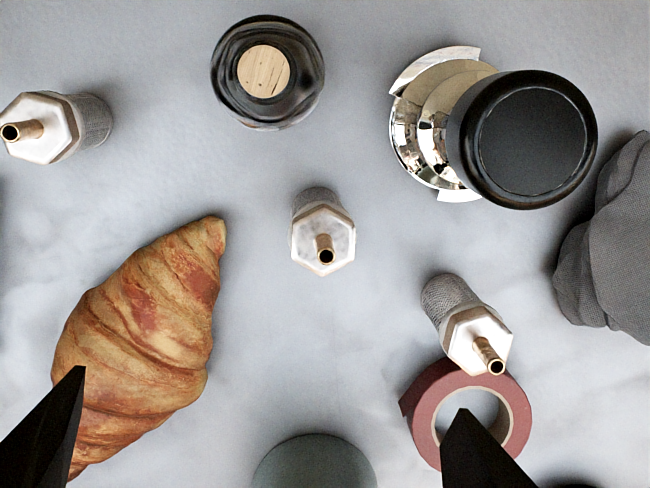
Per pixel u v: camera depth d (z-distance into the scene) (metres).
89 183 0.313
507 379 0.322
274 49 0.207
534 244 0.329
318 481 0.300
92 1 0.297
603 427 0.350
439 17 0.306
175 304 0.295
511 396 0.324
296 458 0.321
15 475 0.083
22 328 0.324
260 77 0.209
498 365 0.254
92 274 0.321
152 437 0.339
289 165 0.315
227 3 0.300
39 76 0.302
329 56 0.307
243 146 0.313
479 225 0.326
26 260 0.318
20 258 0.318
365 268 0.327
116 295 0.299
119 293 0.298
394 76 0.310
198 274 0.299
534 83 0.210
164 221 0.318
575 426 0.349
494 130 0.212
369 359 0.336
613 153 0.322
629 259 0.301
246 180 0.316
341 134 0.314
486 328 0.270
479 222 0.325
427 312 0.317
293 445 0.334
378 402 0.341
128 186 0.314
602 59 0.313
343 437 0.344
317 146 0.314
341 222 0.259
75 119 0.256
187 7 0.300
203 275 0.300
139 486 0.343
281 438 0.342
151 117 0.308
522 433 0.328
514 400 0.325
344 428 0.343
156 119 0.308
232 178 0.315
